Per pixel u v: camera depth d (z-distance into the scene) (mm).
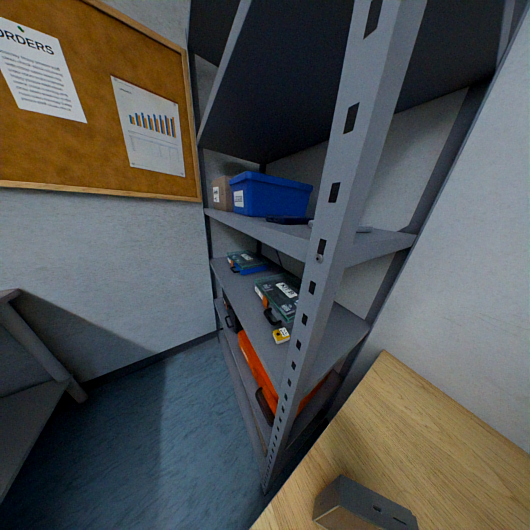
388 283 408
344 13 174
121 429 685
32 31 376
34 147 445
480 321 283
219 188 612
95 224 595
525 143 218
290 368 222
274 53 230
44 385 656
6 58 370
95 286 668
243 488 567
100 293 687
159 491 544
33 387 644
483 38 180
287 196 437
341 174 109
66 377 684
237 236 992
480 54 199
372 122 90
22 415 559
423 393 336
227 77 283
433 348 350
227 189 558
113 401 778
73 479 546
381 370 381
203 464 614
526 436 254
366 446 250
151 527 478
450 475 225
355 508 129
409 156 335
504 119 230
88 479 550
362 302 487
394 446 252
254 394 521
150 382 877
